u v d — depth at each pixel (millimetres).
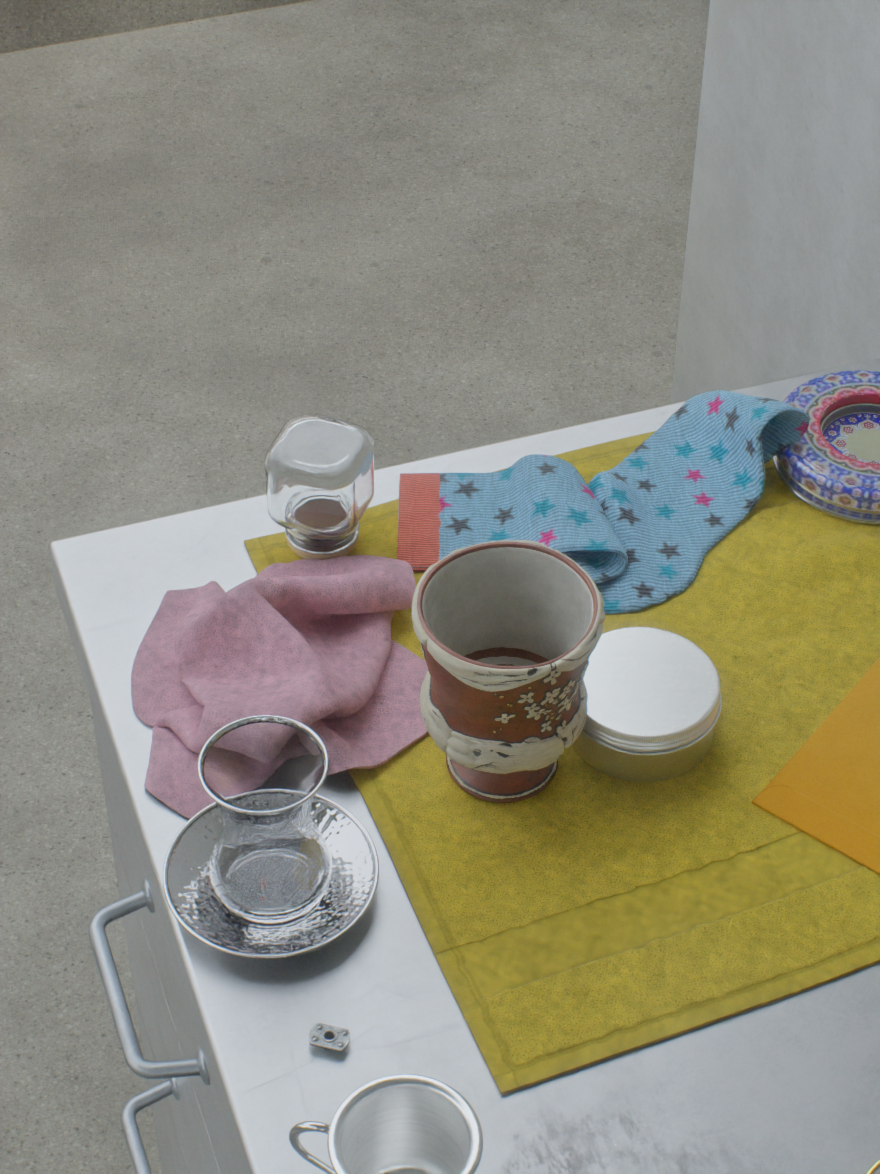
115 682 1266
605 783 1211
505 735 1149
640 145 3193
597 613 1132
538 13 3451
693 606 1308
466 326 2893
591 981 1119
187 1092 1406
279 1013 1107
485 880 1164
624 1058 1090
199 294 2938
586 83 3309
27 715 2409
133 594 1316
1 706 2418
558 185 3121
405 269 2980
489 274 2973
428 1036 1099
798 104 1575
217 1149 1298
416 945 1138
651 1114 1068
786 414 1373
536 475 1356
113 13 3376
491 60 3353
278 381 2812
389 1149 1035
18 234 3031
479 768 1160
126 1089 2077
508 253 3007
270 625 1239
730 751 1228
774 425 1381
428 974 1125
